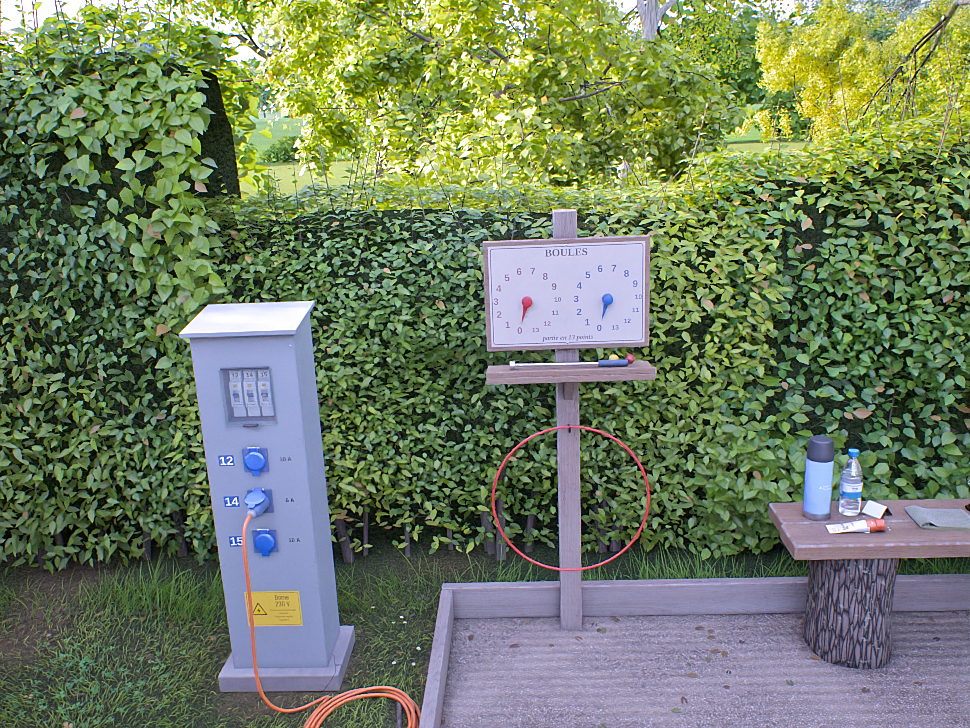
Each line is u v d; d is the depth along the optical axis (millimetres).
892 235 2938
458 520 3450
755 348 3001
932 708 2452
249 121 3646
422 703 2579
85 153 2994
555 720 2472
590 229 3116
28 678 2789
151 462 3312
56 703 2655
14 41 3152
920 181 3044
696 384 3180
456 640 2888
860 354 3176
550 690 2606
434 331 3070
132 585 3165
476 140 5233
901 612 2936
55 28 3058
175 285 3075
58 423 3321
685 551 3437
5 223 3009
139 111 2964
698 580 2966
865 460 3105
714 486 3153
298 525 2549
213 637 2969
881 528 2575
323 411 3233
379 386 3228
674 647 2795
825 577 2641
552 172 6805
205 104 3487
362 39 6397
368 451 3386
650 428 3067
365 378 3181
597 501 3436
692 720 2446
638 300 2587
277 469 2504
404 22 10486
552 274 2576
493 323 2624
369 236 3171
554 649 2813
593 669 2699
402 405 3251
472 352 3298
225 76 3514
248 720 2537
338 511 3324
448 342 3270
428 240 3212
